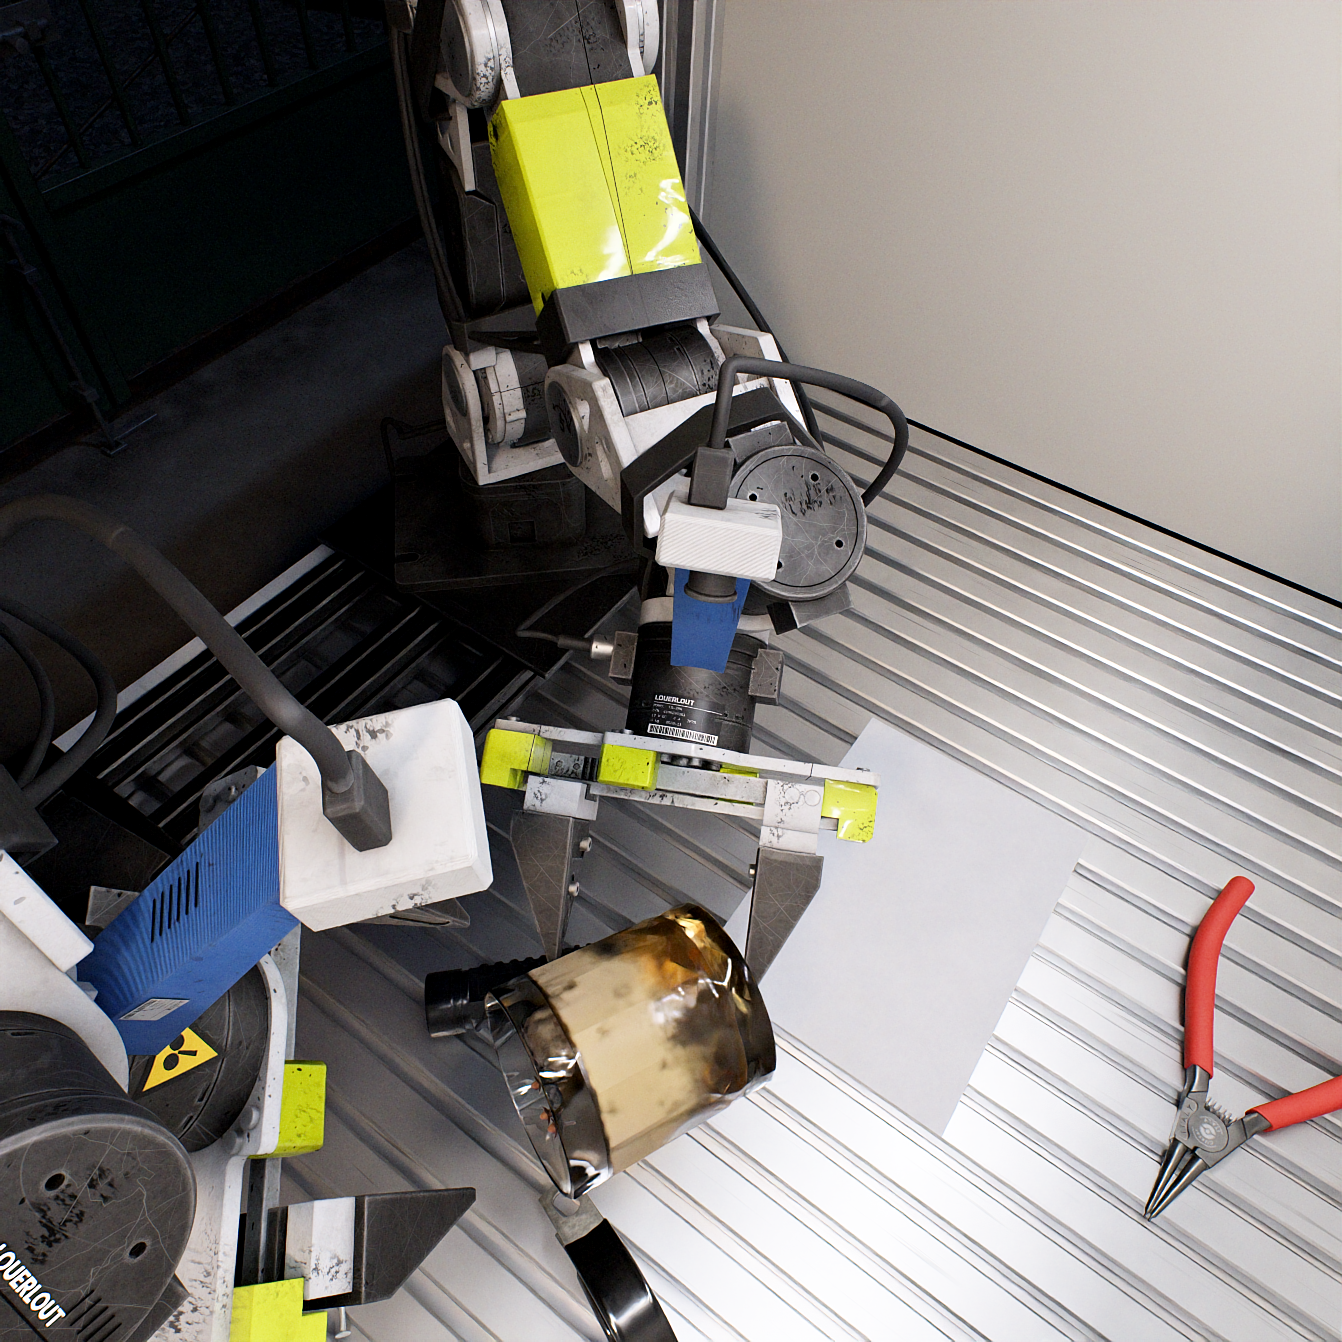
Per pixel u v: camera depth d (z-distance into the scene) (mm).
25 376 1910
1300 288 654
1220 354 706
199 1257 273
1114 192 681
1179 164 650
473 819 195
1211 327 698
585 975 398
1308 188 620
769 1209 503
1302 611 761
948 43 684
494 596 695
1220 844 640
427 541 712
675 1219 499
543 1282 492
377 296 2428
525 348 542
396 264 2514
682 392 438
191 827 587
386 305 2407
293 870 190
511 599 694
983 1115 545
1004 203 726
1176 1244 512
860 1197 508
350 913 196
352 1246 292
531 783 431
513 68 410
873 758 667
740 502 332
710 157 831
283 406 2167
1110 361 752
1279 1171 524
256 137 2074
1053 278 739
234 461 2056
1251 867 637
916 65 704
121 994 230
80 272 1906
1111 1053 562
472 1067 539
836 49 728
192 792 601
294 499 1995
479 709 644
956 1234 505
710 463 313
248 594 1840
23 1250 179
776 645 724
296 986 314
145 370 2086
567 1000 390
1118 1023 566
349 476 2041
